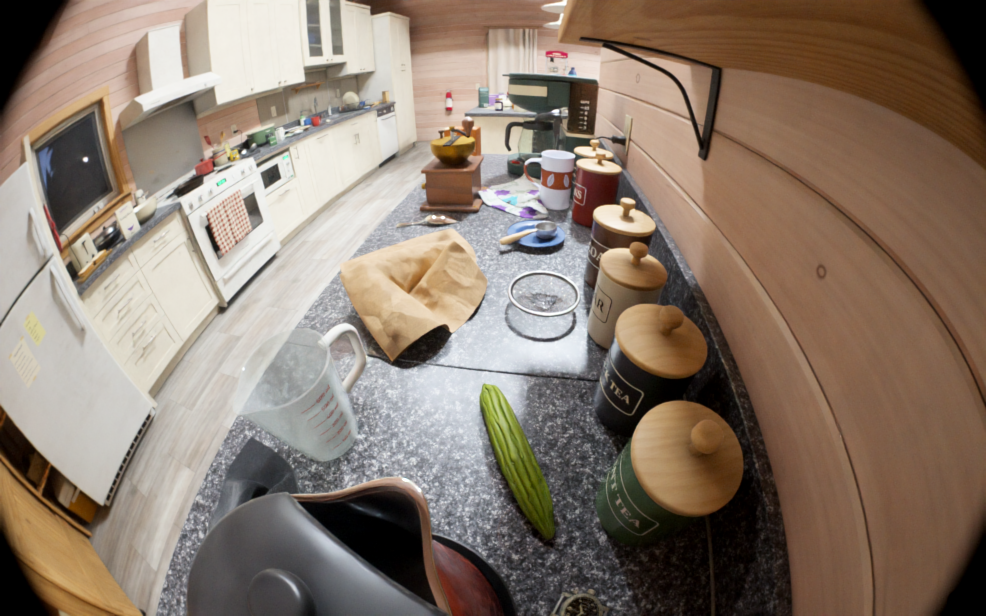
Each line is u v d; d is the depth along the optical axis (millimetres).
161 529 776
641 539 239
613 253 431
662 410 243
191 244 1551
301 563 83
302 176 2640
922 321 74
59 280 507
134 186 1257
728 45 156
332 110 3547
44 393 403
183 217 1435
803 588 113
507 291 516
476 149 1133
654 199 619
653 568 240
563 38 343
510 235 660
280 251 2570
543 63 4395
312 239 2695
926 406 62
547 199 815
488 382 423
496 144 2563
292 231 2745
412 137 5003
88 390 716
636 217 498
